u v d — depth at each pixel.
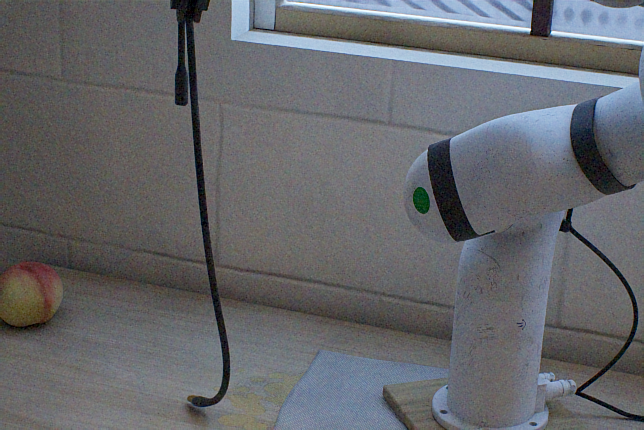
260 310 1.624
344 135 1.546
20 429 1.324
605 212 1.467
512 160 1.098
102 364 1.468
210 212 1.645
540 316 1.292
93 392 1.405
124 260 1.715
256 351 1.516
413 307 1.591
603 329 1.515
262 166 1.598
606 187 1.128
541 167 1.090
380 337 1.565
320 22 1.584
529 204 1.105
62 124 1.678
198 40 1.570
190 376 1.450
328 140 1.555
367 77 1.511
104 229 1.710
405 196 1.230
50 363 1.465
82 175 1.693
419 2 1.561
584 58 1.487
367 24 1.564
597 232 1.478
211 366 1.475
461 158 1.151
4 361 1.464
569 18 1.505
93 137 1.668
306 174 1.581
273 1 1.595
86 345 1.512
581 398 1.438
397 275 1.584
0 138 1.719
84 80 1.644
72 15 1.619
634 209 1.454
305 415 1.375
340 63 1.517
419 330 1.599
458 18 1.551
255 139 1.589
